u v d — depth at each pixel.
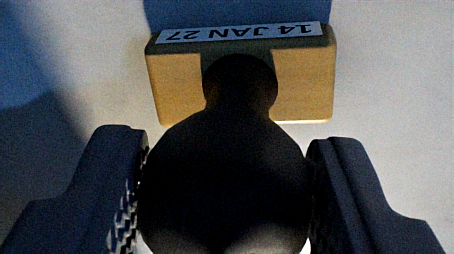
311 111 0.122
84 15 0.130
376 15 0.122
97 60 0.139
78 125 0.155
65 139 0.159
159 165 0.072
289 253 0.073
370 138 0.147
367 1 0.120
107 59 0.138
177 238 0.071
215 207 0.067
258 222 0.068
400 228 0.065
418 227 0.066
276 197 0.068
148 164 0.078
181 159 0.069
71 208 0.064
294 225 0.070
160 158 0.074
